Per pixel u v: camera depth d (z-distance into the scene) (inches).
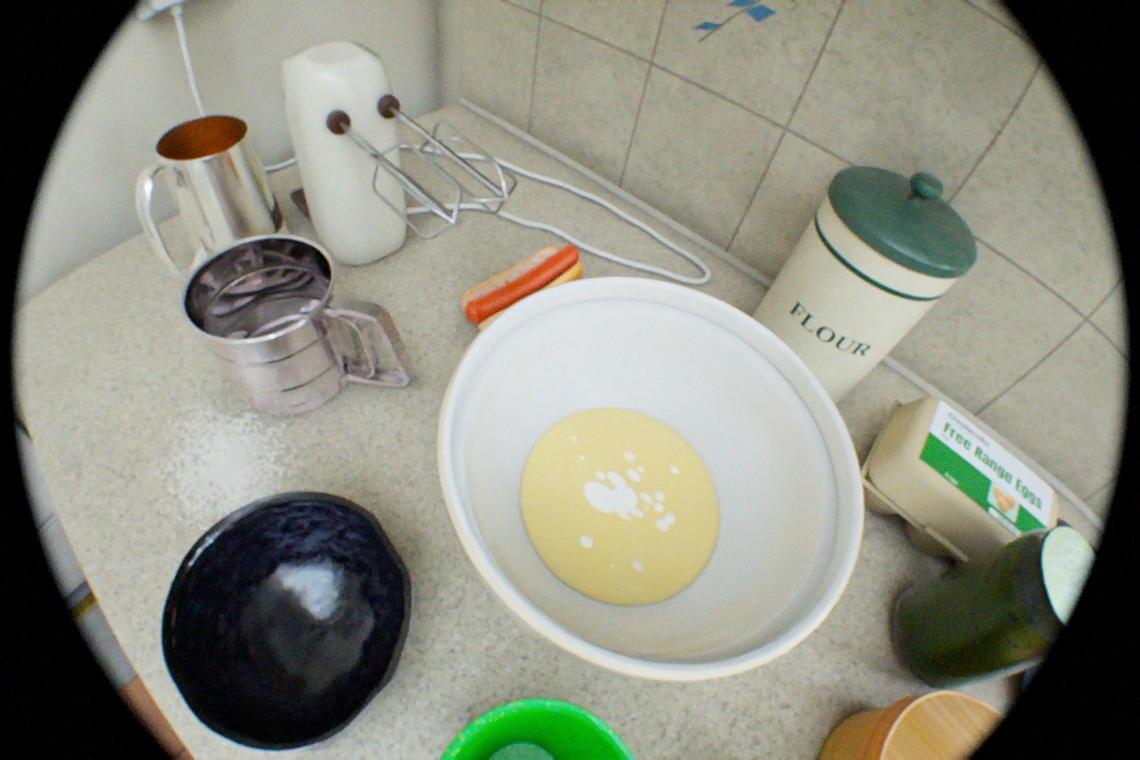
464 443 10.18
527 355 12.59
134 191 17.86
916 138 14.12
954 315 16.21
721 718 10.69
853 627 12.37
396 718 9.79
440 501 12.95
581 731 7.43
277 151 22.22
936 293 12.43
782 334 15.57
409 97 26.40
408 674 10.37
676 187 21.00
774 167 17.76
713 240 21.28
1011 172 12.75
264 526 9.85
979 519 11.94
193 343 14.64
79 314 14.51
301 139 13.67
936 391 18.10
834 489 10.50
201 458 12.47
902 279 12.08
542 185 22.65
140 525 11.11
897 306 12.74
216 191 14.19
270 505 9.52
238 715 7.90
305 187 15.53
